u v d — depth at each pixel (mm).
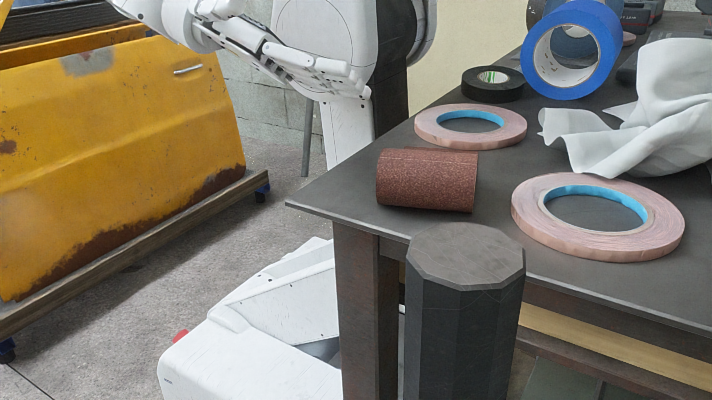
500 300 125
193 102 1982
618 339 449
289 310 982
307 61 450
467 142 538
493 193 457
